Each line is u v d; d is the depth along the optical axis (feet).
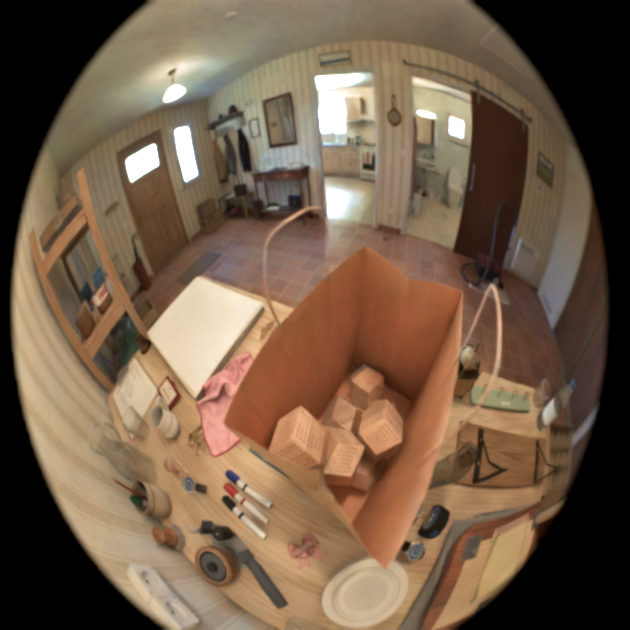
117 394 1.622
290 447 0.788
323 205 9.955
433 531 0.637
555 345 2.944
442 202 12.452
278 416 0.951
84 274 4.121
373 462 0.970
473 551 0.345
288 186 10.156
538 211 3.351
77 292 1.937
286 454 0.793
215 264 8.618
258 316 2.306
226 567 0.603
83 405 0.840
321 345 1.133
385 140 6.536
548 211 2.785
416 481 0.451
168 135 7.029
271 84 6.634
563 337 2.386
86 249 4.389
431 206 11.601
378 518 0.576
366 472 0.992
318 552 0.823
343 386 1.689
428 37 2.024
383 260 1.020
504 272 6.221
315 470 0.455
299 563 0.765
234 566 0.651
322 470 0.845
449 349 0.773
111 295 2.050
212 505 1.039
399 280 0.962
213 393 1.655
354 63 4.774
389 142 6.505
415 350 1.164
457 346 0.647
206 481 1.172
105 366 2.349
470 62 1.935
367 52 4.178
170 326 2.272
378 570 0.615
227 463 1.297
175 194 9.122
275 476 1.239
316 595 0.560
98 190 4.166
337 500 1.081
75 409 0.632
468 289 5.871
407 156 6.477
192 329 2.193
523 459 0.641
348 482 0.883
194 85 5.190
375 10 1.645
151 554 0.372
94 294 1.610
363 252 1.116
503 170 3.913
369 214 10.489
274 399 0.874
